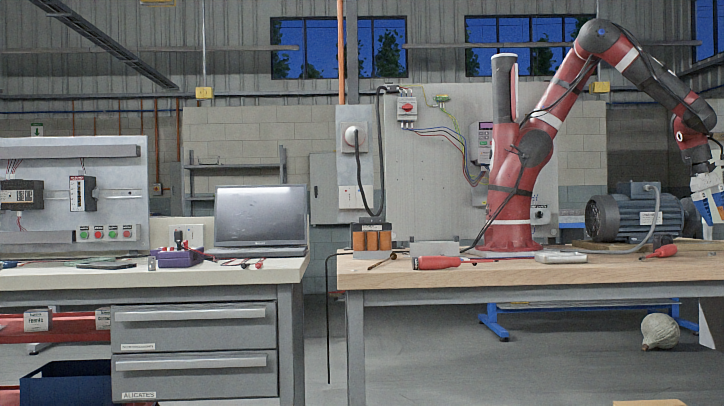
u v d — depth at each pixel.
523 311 4.926
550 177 2.208
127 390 1.651
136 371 1.651
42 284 1.613
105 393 2.703
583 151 7.247
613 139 10.869
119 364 1.616
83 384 2.699
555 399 3.254
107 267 1.697
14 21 10.479
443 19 10.752
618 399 3.233
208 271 1.629
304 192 2.220
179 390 1.656
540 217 2.111
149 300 1.671
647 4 10.892
